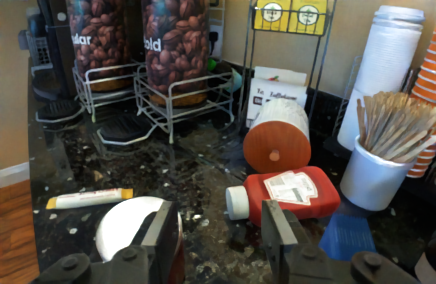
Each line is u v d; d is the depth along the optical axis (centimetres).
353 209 36.1
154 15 44.7
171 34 45.7
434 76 31.8
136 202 24.9
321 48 56.0
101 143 51.4
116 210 23.7
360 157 34.9
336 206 32.3
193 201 37.3
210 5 53.0
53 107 65.0
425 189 35.5
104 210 34.7
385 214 35.0
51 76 88.8
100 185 39.5
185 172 43.7
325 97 56.8
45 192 37.1
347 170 38.5
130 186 39.7
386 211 35.6
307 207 31.7
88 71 54.9
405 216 34.4
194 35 47.3
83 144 50.7
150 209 24.2
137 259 7.1
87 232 31.0
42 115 57.2
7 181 151.6
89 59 57.0
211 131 58.0
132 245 7.8
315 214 32.4
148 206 24.5
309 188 33.6
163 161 46.5
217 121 62.9
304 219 34.5
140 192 38.6
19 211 133.7
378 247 29.7
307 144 37.8
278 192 33.1
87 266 6.7
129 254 7.1
